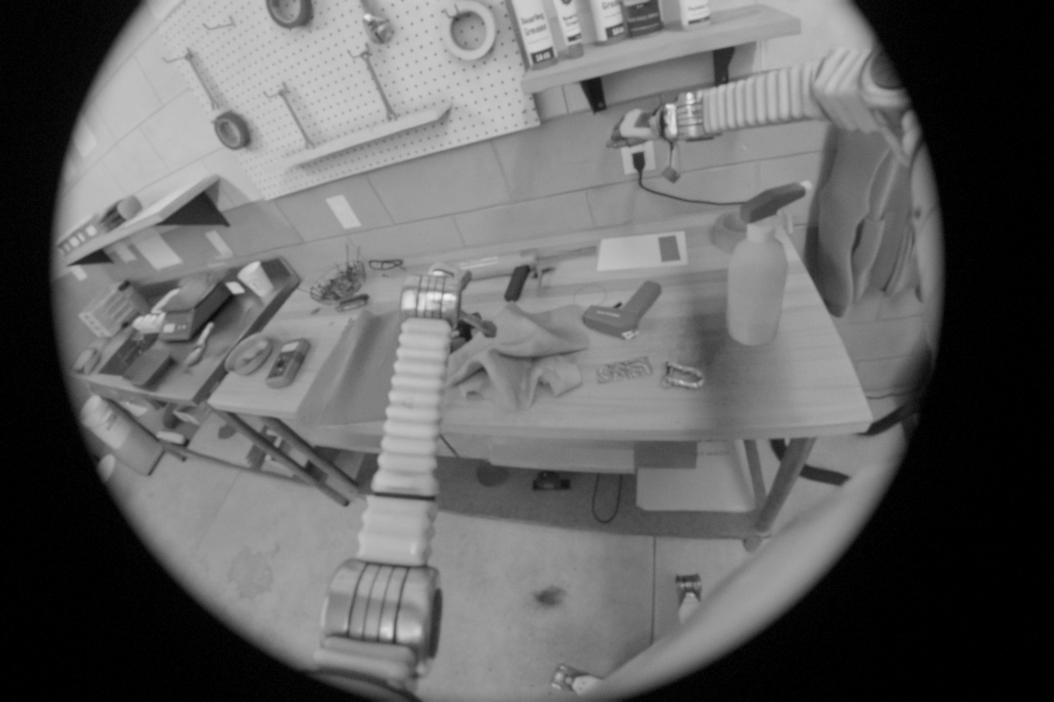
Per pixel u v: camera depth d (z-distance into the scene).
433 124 0.950
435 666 1.056
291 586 1.390
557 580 1.174
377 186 1.143
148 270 1.795
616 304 0.787
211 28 0.808
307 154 0.971
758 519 0.893
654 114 0.609
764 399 0.561
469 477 1.336
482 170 1.032
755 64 0.725
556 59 0.697
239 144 1.070
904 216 0.720
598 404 0.657
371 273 1.283
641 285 0.838
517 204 1.077
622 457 0.666
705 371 0.634
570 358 0.751
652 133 0.639
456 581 1.262
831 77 0.313
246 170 1.179
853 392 0.512
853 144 0.682
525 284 0.972
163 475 2.105
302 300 1.299
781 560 0.101
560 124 0.907
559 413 0.668
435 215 1.166
